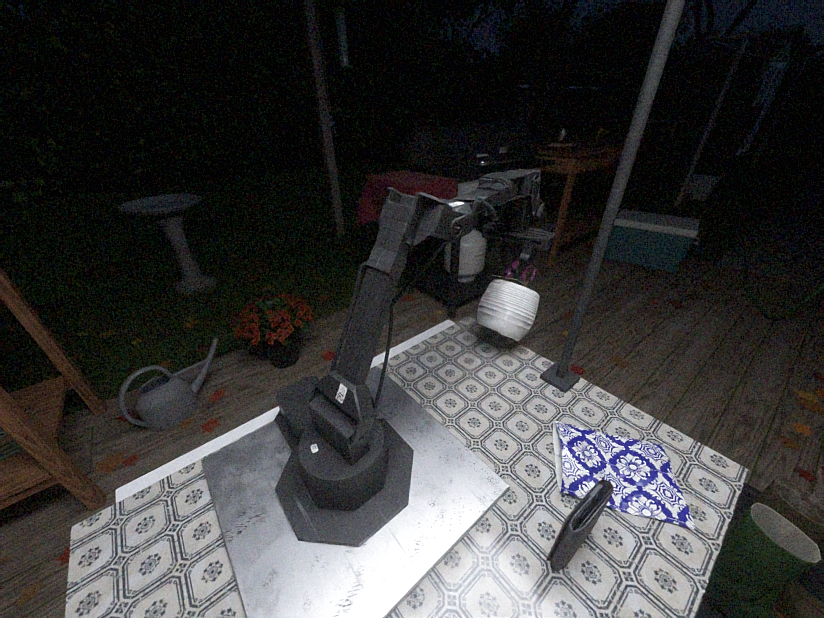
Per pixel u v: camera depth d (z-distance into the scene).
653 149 7.119
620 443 0.560
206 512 0.481
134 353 1.882
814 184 5.319
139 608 0.389
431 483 0.501
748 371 1.694
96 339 2.053
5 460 1.076
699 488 0.496
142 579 0.413
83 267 2.999
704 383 1.628
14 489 0.993
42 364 1.841
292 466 0.520
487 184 0.566
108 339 2.036
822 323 2.041
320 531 0.439
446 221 0.402
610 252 2.909
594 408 0.630
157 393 1.393
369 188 1.875
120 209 2.140
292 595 0.388
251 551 0.428
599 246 0.529
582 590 0.395
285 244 3.442
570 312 2.202
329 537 0.432
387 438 0.560
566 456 0.519
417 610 0.382
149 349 1.955
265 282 2.687
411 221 0.389
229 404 1.576
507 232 0.685
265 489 0.498
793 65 3.984
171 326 2.145
